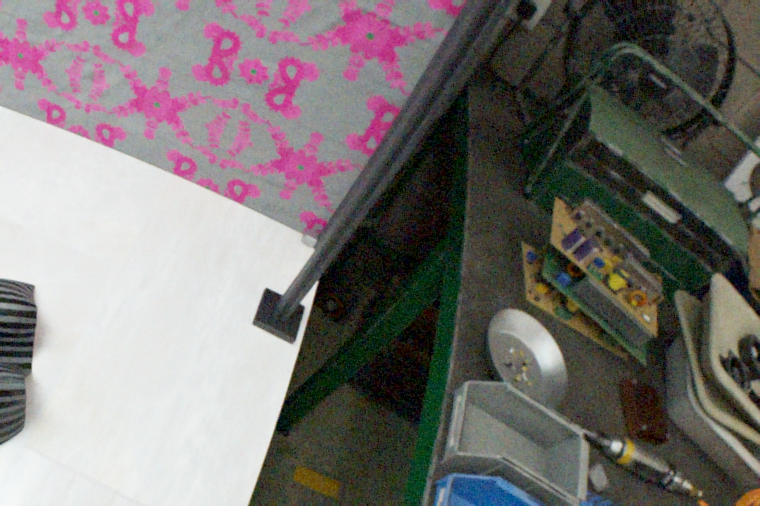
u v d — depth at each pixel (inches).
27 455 24.93
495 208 31.90
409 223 59.66
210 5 23.29
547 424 22.63
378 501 57.45
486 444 23.91
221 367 27.33
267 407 26.51
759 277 24.99
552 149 29.85
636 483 23.50
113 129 32.22
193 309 28.71
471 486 21.67
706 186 24.83
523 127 36.97
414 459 25.76
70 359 27.10
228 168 30.51
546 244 28.53
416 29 19.26
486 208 31.79
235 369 27.32
